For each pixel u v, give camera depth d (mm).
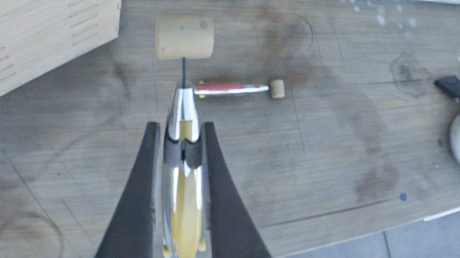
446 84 635
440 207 554
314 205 469
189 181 142
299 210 458
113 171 377
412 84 618
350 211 488
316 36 567
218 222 113
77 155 365
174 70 451
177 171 139
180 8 484
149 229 106
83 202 351
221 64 483
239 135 460
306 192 471
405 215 523
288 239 438
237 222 115
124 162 386
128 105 410
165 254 153
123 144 392
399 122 578
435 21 699
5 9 255
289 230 443
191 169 142
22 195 323
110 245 95
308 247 445
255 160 457
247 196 436
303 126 504
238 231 112
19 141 340
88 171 364
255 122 475
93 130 382
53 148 355
